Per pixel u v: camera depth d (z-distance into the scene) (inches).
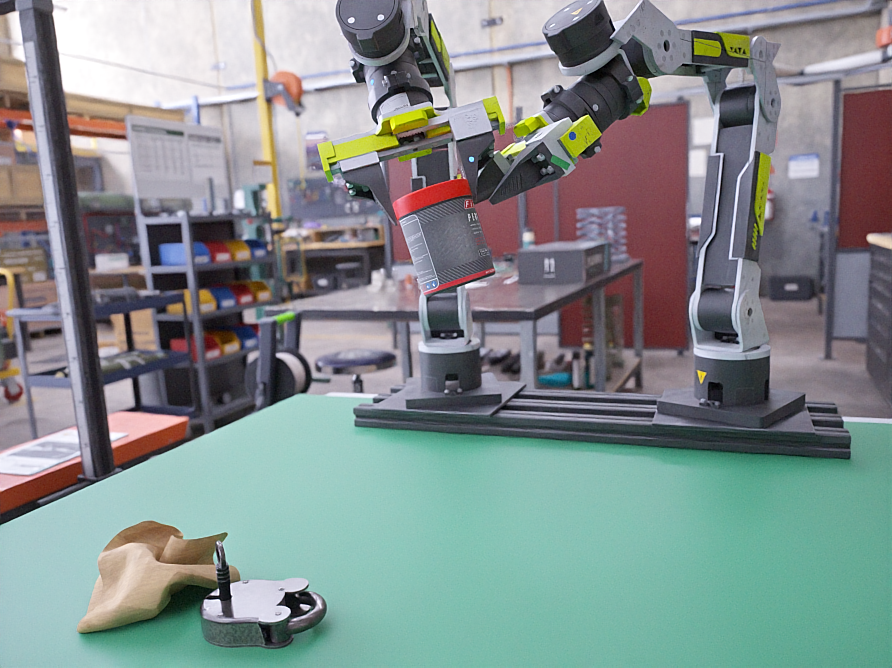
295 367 106.90
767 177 35.53
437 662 19.87
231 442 41.33
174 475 36.25
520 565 25.08
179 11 453.47
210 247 175.20
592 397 42.57
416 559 25.94
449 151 38.90
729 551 25.28
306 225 436.09
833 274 206.05
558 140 24.75
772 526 27.04
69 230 61.27
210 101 447.82
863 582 22.79
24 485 61.82
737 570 23.95
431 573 24.86
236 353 174.30
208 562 25.51
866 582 22.78
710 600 22.23
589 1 26.76
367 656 20.31
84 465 64.73
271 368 103.09
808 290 331.44
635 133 218.72
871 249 188.36
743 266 35.11
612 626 21.13
